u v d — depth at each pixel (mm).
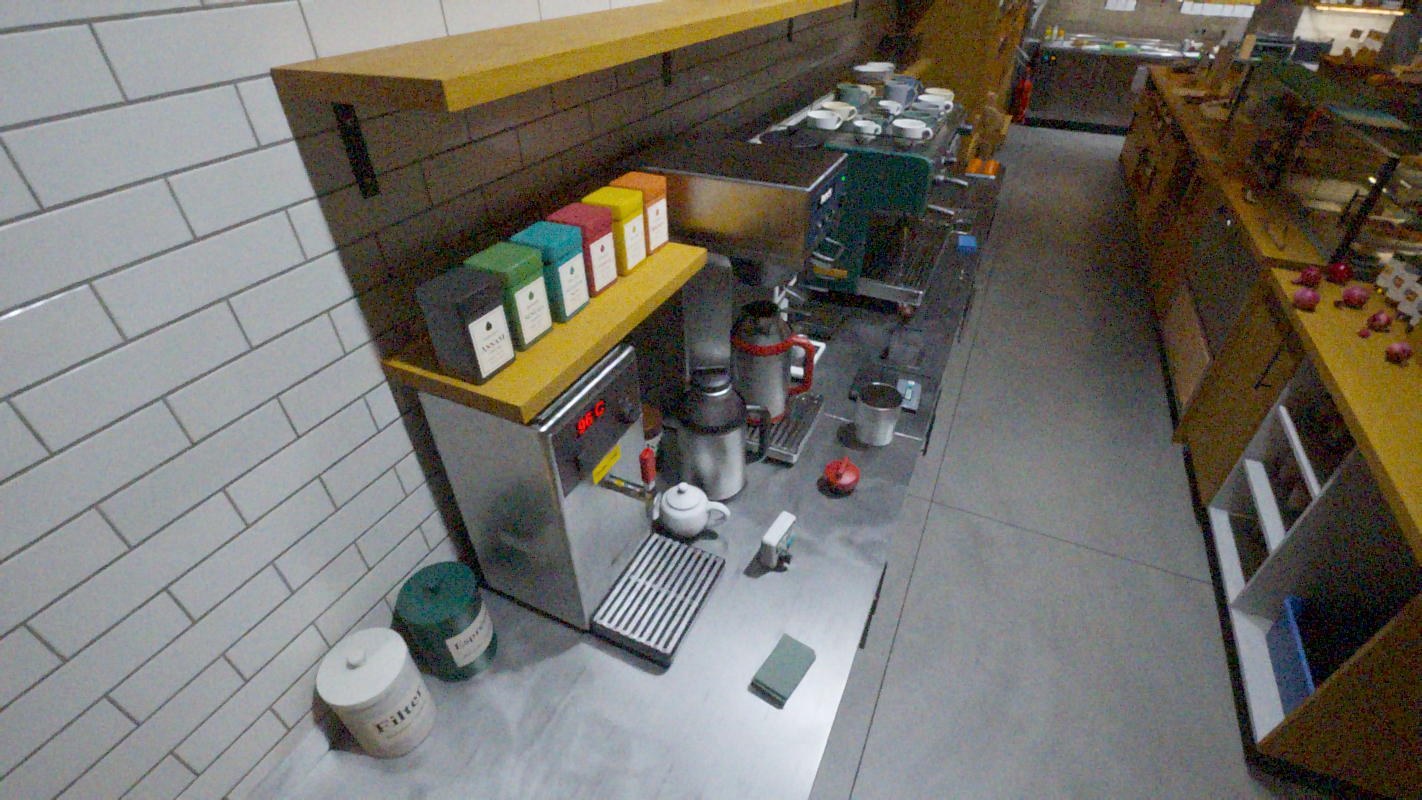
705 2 1205
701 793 885
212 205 625
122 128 542
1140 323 3723
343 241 766
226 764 789
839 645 1071
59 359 542
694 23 913
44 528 560
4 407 515
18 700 570
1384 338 1864
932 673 1964
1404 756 1460
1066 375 3287
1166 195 4110
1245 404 2245
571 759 924
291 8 643
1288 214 2670
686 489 1219
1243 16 6504
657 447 1417
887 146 1802
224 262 649
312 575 844
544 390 807
